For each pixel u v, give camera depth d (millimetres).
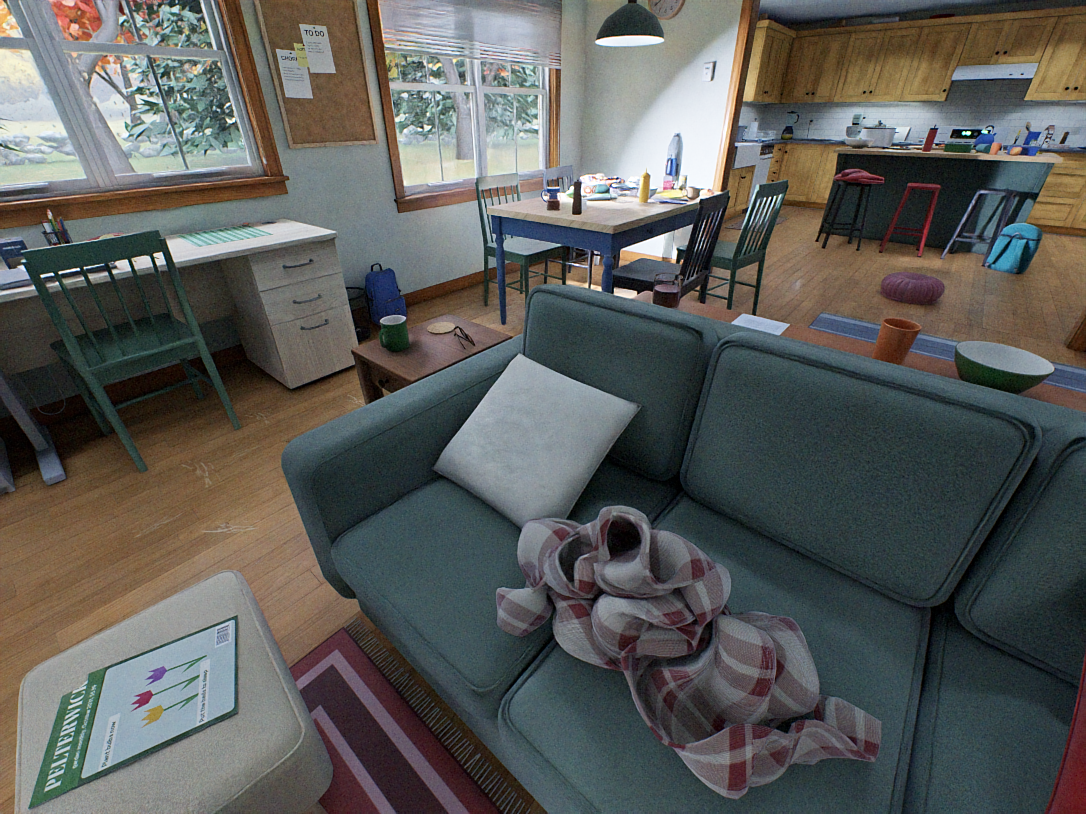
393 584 906
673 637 666
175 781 679
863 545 832
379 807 928
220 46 2235
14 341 1837
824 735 605
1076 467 645
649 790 609
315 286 2270
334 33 2492
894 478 771
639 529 758
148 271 1745
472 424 1109
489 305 3462
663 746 645
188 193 2247
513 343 1439
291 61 2386
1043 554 677
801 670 650
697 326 975
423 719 1070
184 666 824
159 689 790
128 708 763
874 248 4879
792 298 3542
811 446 840
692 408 1027
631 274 2556
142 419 2175
